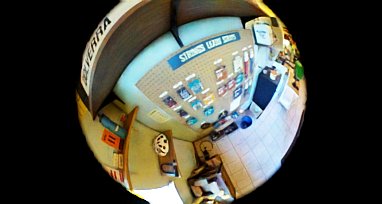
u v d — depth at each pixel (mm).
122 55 134
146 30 121
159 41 273
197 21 248
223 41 335
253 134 859
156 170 287
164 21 130
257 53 480
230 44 358
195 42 314
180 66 376
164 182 199
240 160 631
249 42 362
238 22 253
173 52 318
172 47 317
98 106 119
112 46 53
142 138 463
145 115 529
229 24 271
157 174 250
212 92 571
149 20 81
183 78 426
